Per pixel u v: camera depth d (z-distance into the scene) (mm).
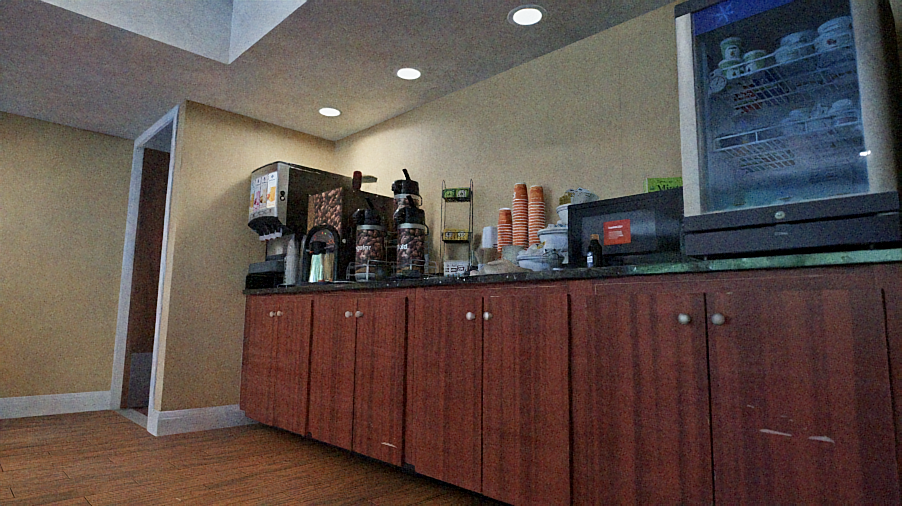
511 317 1890
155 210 4145
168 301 3211
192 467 2465
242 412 3444
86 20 2470
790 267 1294
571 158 2555
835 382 1199
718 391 1375
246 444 2927
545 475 1722
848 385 1182
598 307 1649
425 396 2166
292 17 2429
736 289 1387
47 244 3729
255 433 3205
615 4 2288
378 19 2436
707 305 1417
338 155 4088
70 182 3857
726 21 1495
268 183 3350
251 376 3317
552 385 1739
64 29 2551
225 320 3432
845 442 1175
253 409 3252
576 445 1674
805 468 1223
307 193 3430
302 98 3337
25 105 3502
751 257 1347
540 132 2706
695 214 1493
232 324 3462
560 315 1745
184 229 3298
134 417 3613
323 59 2825
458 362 2053
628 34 2402
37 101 3433
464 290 2096
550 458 1715
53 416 3588
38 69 2977
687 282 1480
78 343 3811
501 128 2901
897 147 1275
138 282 4018
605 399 1600
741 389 1337
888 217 1183
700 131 1519
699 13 1554
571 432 1688
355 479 2333
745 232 1394
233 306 3477
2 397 3485
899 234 1166
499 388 1896
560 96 2639
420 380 2197
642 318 1543
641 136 2306
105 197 4009
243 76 3039
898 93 1472
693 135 1520
